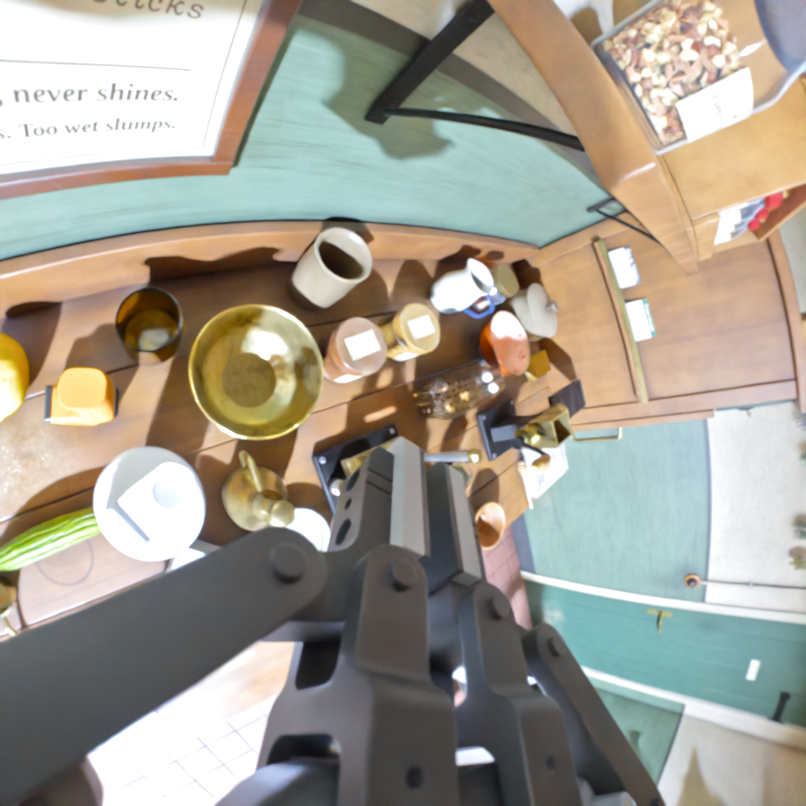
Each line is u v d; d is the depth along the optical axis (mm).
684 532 1230
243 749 944
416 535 61
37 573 235
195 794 757
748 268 462
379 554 51
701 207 185
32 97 89
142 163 183
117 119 137
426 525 65
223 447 406
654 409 730
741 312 504
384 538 61
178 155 201
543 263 857
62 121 113
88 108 117
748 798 642
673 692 1311
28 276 211
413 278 645
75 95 104
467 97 245
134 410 342
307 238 427
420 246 588
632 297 702
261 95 185
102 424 315
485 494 696
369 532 60
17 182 124
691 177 181
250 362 435
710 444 1080
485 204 516
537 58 88
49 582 242
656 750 1122
